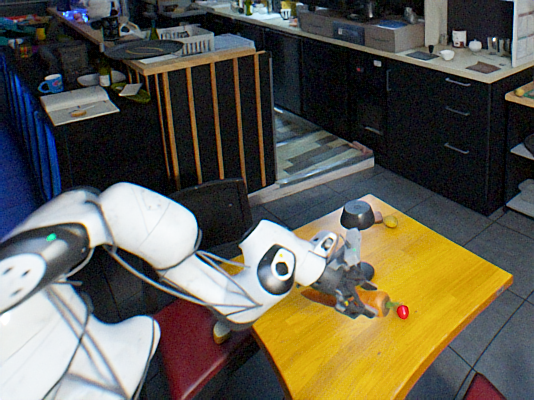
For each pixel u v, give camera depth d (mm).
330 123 3917
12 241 709
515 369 1855
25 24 5718
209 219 1843
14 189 3205
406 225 1721
